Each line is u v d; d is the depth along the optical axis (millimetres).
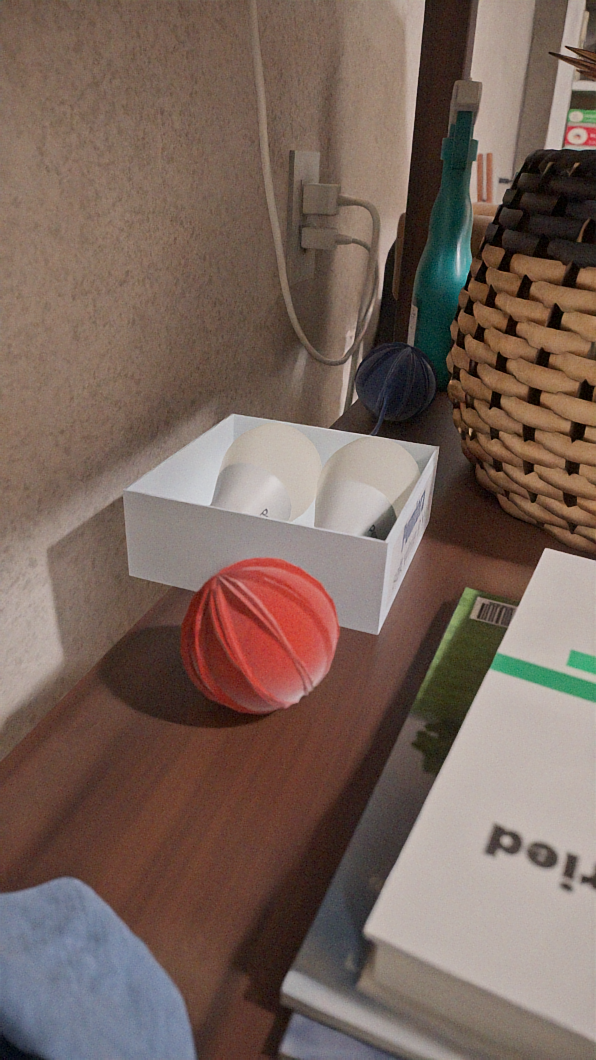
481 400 438
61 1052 146
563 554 345
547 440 394
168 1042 170
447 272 654
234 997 191
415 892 181
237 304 579
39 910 201
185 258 485
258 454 402
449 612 363
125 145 396
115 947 190
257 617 259
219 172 506
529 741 231
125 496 360
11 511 368
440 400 684
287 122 600
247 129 533
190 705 294
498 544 430
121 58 376
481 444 452
